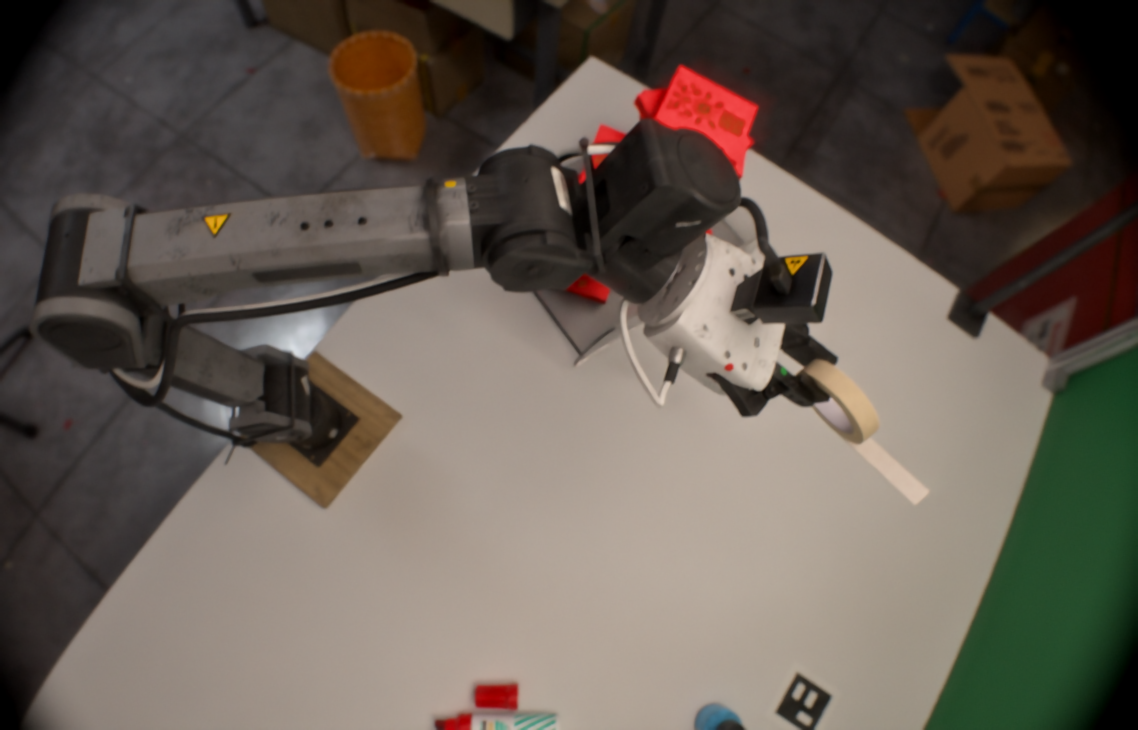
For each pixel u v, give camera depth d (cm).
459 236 31.4
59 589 135.1
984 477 76.8
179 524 66.6
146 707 59.9
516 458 72.5
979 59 182.6
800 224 87.0
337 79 160.2
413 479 70.7
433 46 163.6
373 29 167.8
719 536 71.6
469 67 182.7
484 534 69.4
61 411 149.4
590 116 90.0
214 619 63.8
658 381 77.2
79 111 181.1
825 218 87.8
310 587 65.9
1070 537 62.7
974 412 79.8
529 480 71.8
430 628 65.7
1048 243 126.9
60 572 136.5
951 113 185.3
